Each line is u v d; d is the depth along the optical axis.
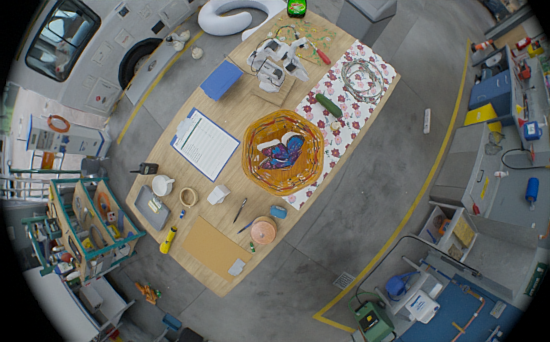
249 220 0.735
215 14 1.509
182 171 0.749
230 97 0.773
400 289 1.321
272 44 0.457
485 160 1.042
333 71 0.783
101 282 1.185
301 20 0.805
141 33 1.357
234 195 0.742
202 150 0.752
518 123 0.683
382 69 0.787
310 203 0.741
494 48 1.738
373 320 1.108
